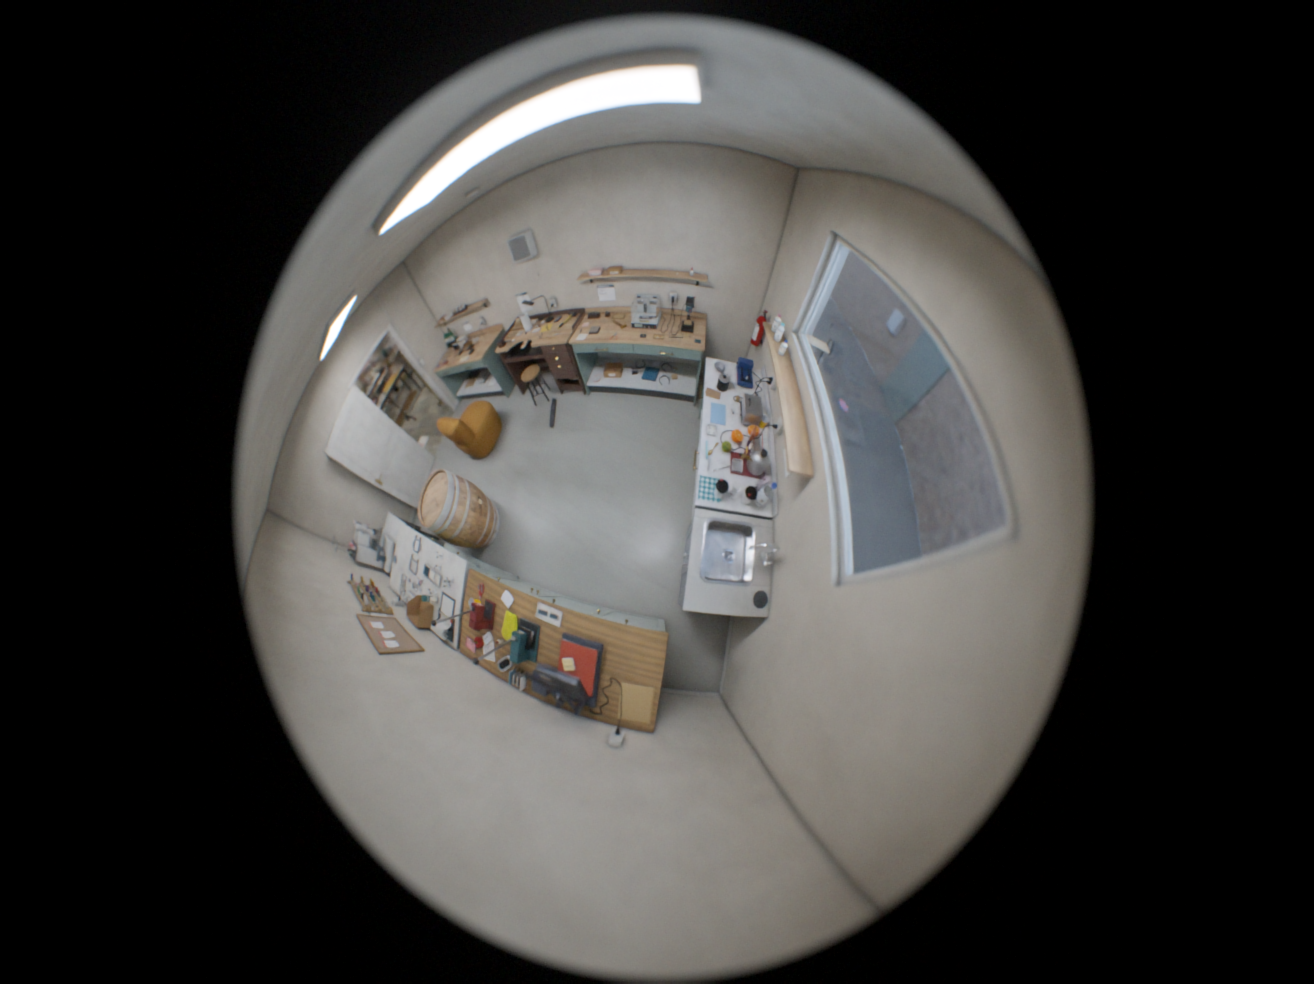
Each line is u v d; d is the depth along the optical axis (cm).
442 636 110.9
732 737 109.3
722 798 54.6
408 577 131.1
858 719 38.8
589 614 150.4
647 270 182.4
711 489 162.5
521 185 78.0
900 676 31.0
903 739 18.7
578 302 223.6
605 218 130.6
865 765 25.2
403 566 133.8
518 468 267.7
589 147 55.3
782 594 123.6
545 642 129.5
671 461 270.3
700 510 158.0
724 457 170.9
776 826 31.7
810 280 94.8
